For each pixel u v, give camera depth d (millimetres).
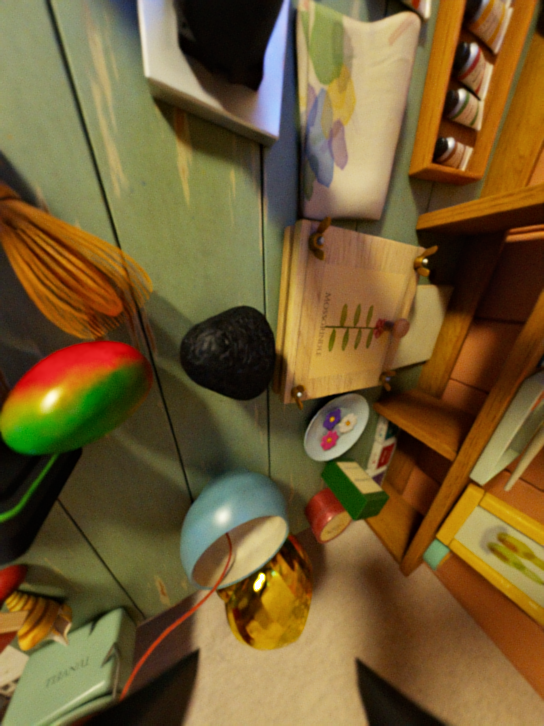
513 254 291
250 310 169
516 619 363
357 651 397
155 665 385
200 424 242
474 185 282
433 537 336
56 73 115
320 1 149
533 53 235
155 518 267
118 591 289
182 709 82
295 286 187
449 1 175
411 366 392
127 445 214
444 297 339
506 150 265
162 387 207
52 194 130
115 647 235
